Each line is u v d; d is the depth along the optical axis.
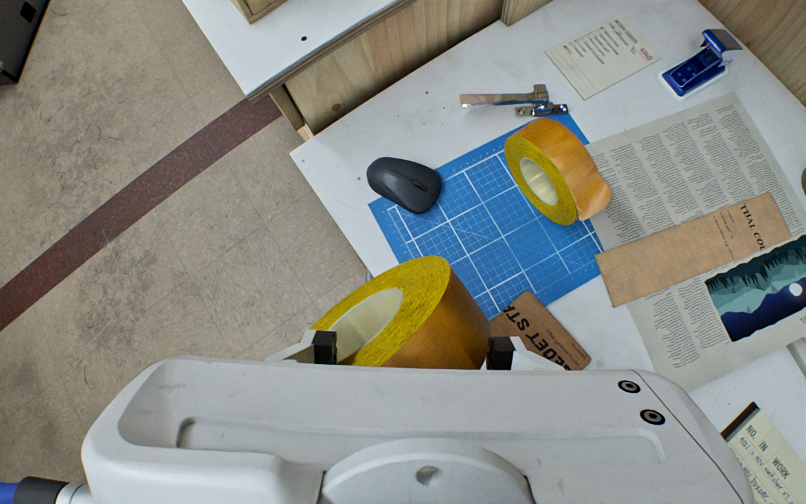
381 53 0.561
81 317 1.418
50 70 1.679
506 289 0.537
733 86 0.563
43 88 1.662
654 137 0.559
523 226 0.551
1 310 1.464
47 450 1.333
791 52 0.519
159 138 1.529
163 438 0.116
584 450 0.122
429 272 0.242
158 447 0.101
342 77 0.558
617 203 0.543
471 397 0.144
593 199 0.449
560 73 0.593
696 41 0.583
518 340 0.205
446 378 0.155
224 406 0.134
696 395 0.488
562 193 0.461
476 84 0.602
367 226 0.575
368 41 0.526
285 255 1.382
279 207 1.418
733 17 0.565
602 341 0.515
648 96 0.573
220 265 1.399
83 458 0.100
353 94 0.605
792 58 0.523
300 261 1.373
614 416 0.134
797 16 0.483
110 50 1.656
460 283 0.230
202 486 0.093
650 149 0.556
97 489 0.097
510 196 0.561
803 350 0.465
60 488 0.109
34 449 1.339
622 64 0.585
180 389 0.140
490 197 0.563
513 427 0.130
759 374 0.483
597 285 0.529
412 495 0.102
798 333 0.463
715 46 0.476
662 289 0.518
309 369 0.158
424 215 0.567
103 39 1.676
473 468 0.100
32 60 1.709
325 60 0.511
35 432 1.351
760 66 0.565
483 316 0.235
